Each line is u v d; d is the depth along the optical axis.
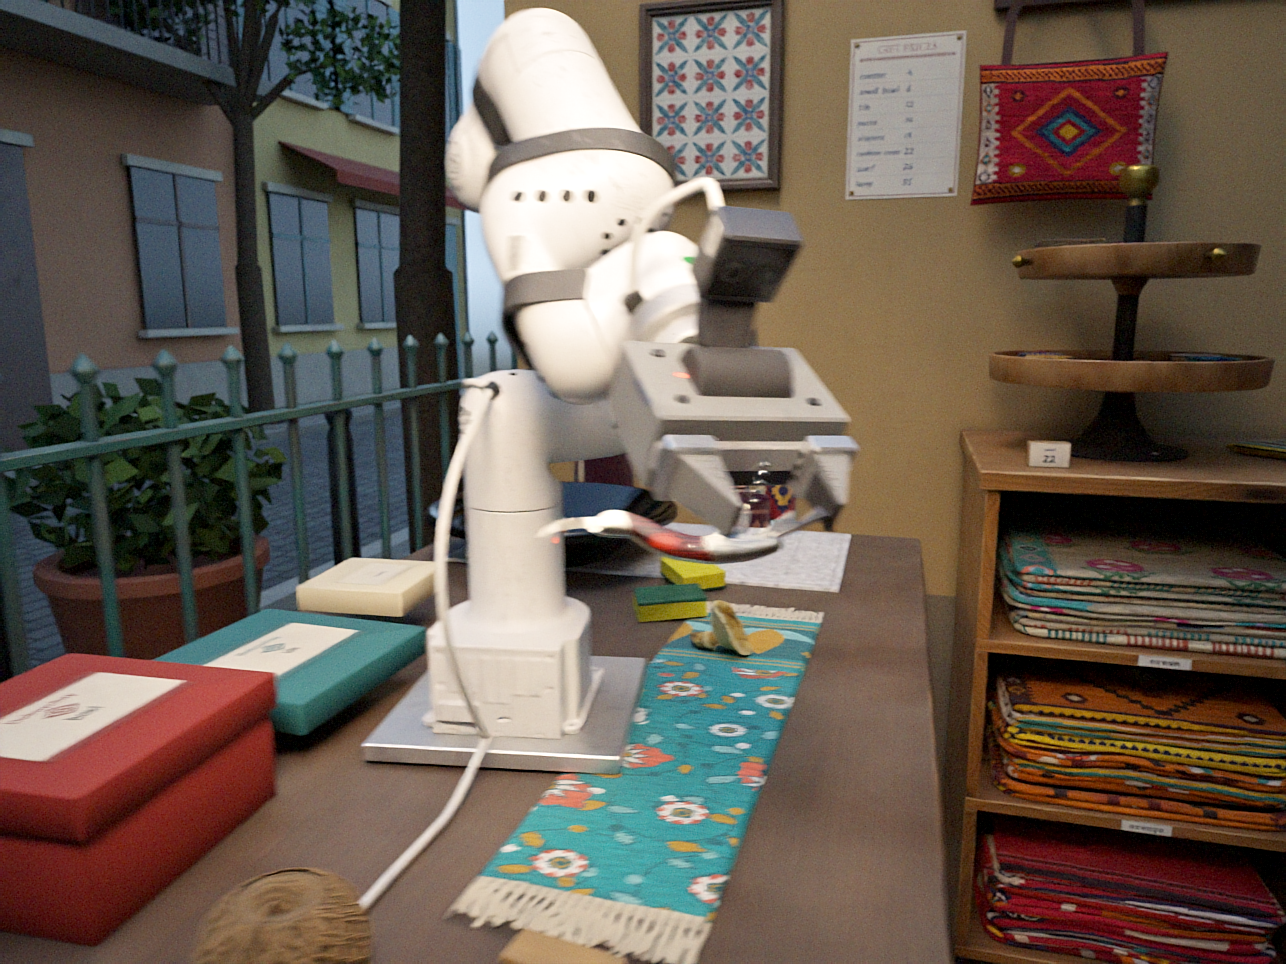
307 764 0.716
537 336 0.533
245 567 1.138
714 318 0.463
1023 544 1.548
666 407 0.429
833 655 0.937
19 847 0.509
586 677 0.770
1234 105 1.613
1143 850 1.564
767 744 0.739
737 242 0.427
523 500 0.727
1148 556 1.470
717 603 0.932
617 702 0.785
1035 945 1.515
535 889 0.557
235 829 0.627
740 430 0.440
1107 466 1.400
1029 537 1.594
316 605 0.960
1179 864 1.524
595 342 0.524
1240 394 1.690
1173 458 1.446
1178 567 1.407
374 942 0.515
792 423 0.447
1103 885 1.473
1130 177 1.449
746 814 0.637
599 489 1.448
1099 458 1.462
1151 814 1.415
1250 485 1.274
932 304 1.809
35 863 0.509
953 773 1.732
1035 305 1.758
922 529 1.892
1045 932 1.514
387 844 0.609
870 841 0.611
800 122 1.816
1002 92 1.635
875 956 0.502
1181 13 1.610
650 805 0.651
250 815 0.641
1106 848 1.569
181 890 0.561
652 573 1.214
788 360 0.460
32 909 0.516
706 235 0.444
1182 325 1.696
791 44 1.795
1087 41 1.657
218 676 0.650
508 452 0.716
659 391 0.439
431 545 1.377
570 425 0.739
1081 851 1.561
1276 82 1.590
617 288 0.525
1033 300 1.758
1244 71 1.600
